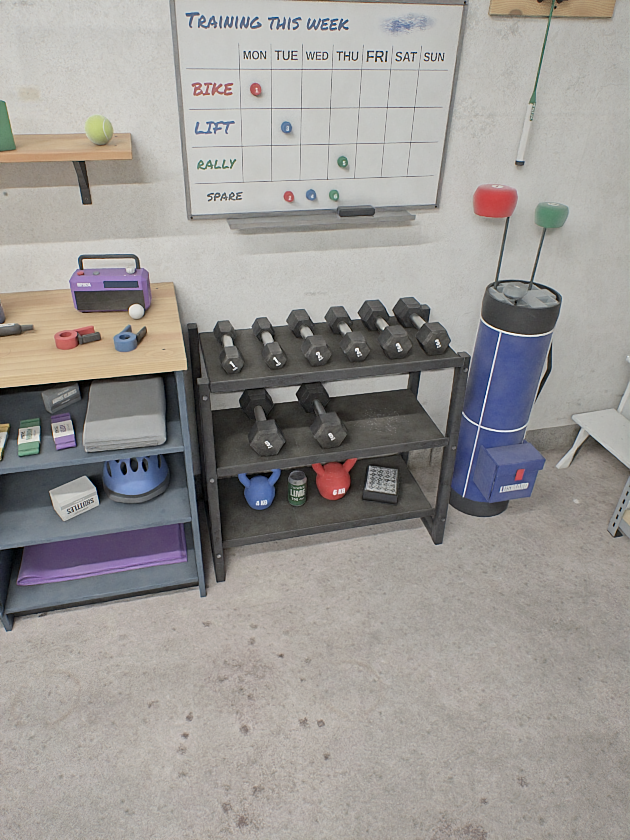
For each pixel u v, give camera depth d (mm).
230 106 1626
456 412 1937
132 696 1706
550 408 2558
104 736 1612
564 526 2308
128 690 1721
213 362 1781
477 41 1699
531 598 2023
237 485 2259
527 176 1957
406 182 1856
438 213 1954
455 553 2181
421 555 2169
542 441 2665
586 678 1786
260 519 2114
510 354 1958
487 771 1563
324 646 1853
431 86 1720
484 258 2086
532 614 1970
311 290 1997
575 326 2346
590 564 2153
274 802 1490
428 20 1626
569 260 2173
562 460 2592
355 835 1435
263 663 1801
